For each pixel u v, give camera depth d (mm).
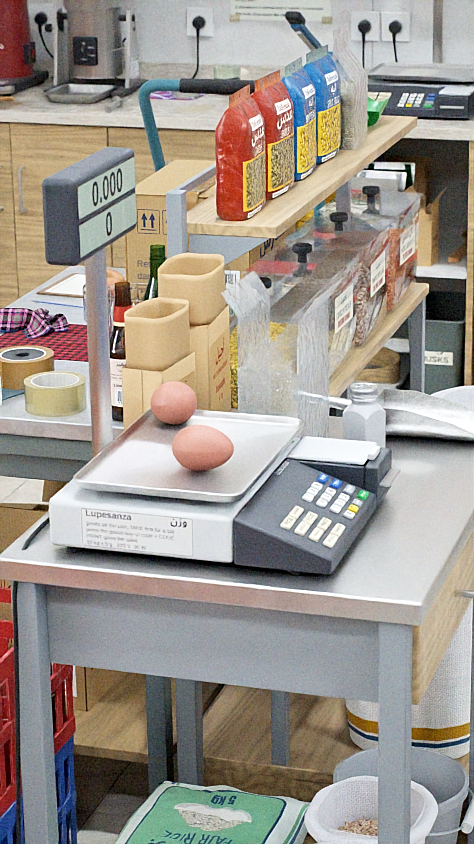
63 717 3414
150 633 2570
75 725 3419
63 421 3319
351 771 3155
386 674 2447
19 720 2615
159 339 2812
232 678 2554
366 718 3284
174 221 3056
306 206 3195
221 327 3005
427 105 5354
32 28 6106
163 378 2824
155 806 3053
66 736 3384
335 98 3511
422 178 5688
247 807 3029
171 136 5496
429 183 5886
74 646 2610
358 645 2486
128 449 2669
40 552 2565
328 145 3499
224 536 2483
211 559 2500
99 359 2624
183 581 2479
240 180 3056
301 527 2494
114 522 2523
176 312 2835
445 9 5728
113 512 2519
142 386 2838
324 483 2639
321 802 2900
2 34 5888
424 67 5651
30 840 2681
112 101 5617
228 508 2501
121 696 3681
